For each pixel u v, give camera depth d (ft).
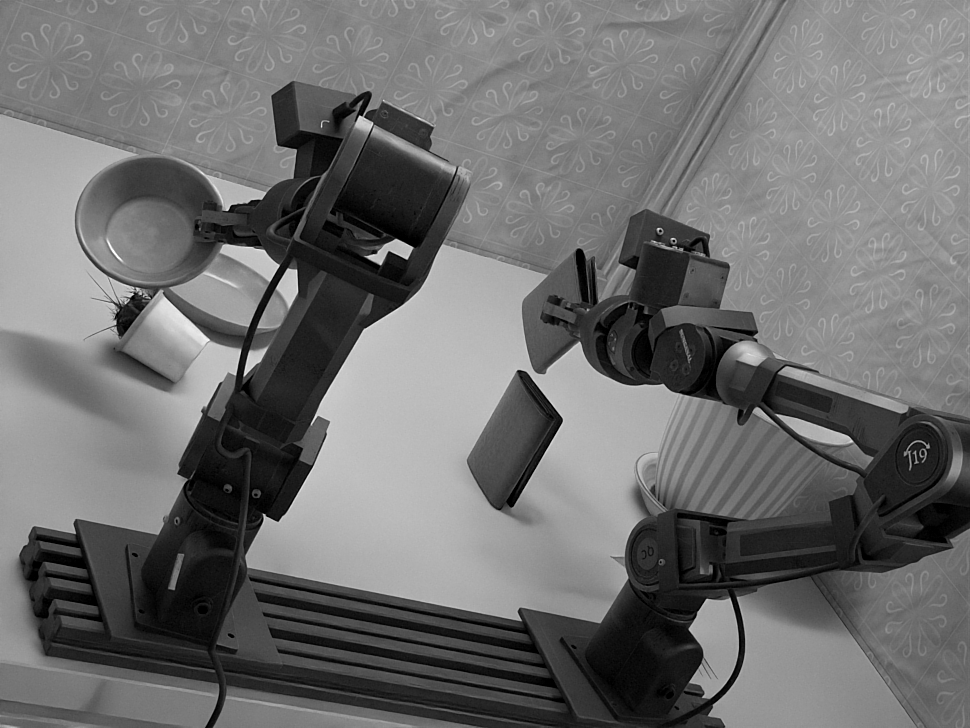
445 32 8.035
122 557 5.423
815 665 6.980
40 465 5.839
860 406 5.414
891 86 7.756
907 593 7.122
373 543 6.316
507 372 7.795
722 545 5.734
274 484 5.174
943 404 7.176
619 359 6.152
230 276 7.304
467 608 6.254
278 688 5.443
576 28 8.208
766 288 8.098
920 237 7.451
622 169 8.636
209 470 5.171
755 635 6.960
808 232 7.964
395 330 7.649
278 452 5.188
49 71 7.612
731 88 8.497
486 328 8.043
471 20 8.043
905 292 7.453
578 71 8.316
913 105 7.634
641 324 6.091
